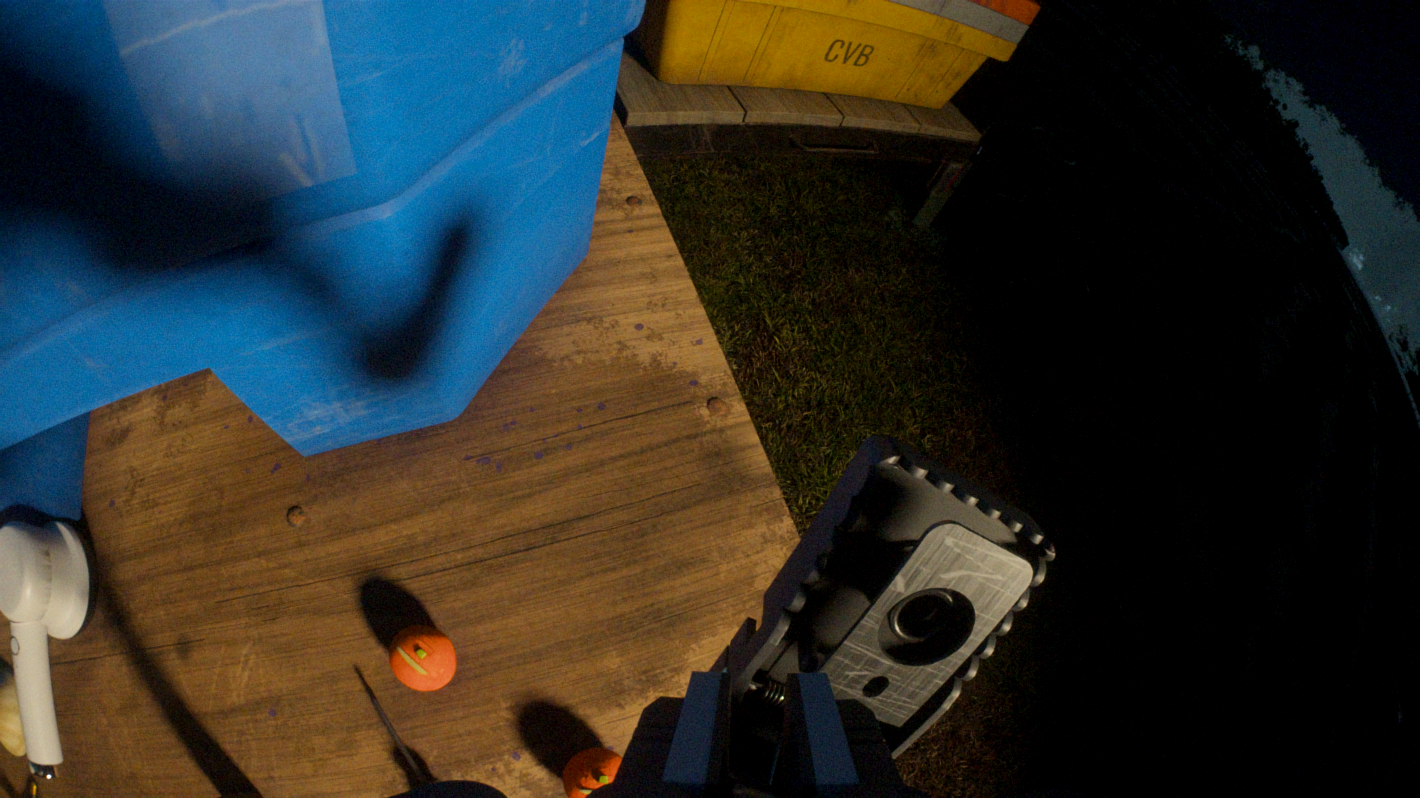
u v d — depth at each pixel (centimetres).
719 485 40.6
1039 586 109.0
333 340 23.5
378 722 28.1
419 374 29.4
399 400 31.0
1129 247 189.5
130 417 30.3
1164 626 112.3
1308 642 131.4
